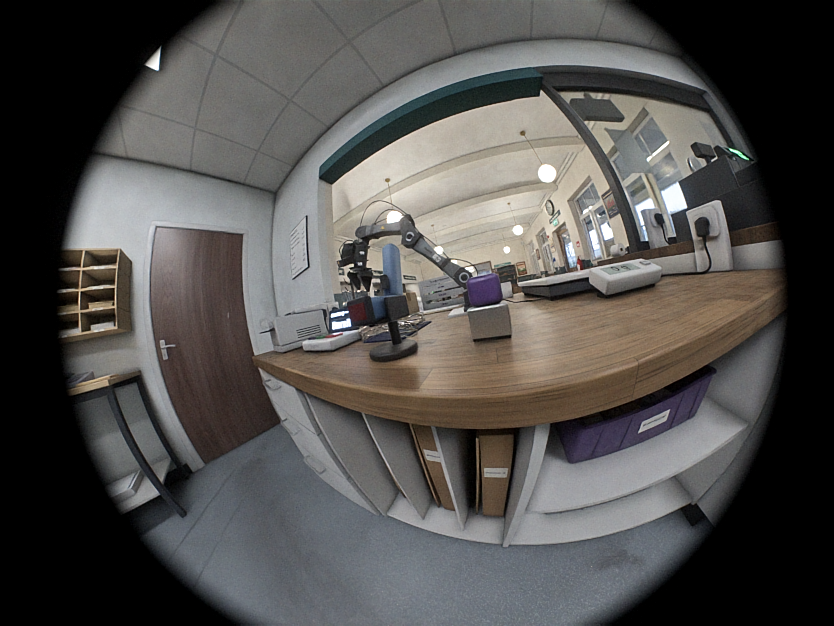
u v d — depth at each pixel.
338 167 0.859
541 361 0.118
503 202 4.006
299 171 1.009
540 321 0.232
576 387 0.075
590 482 0.114
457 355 0.192
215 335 0.699
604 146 0.871
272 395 0.453
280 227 1.175
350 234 4.368
